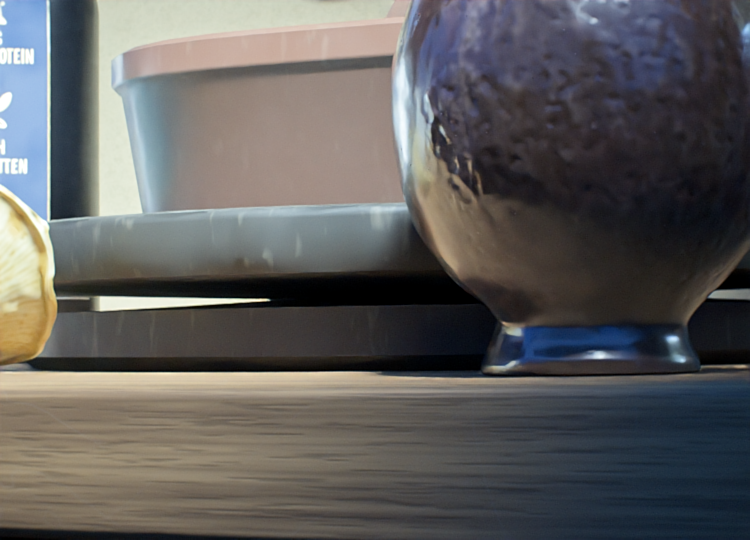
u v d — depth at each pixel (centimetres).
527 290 35.8
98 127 87.5
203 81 52.7
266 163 52.0
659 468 30.2
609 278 35.1
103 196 103.1
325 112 51.2
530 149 34.3
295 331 44.3
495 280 36.1
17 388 35.1
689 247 35.1
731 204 35.2
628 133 34.0
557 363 35.7
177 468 33.6
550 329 36.1
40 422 34.7
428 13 36.2
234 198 52.6
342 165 51.1
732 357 45.9
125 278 45.4
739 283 51.9
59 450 34.5
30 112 65.8
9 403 35.0
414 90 36.1
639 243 34.7
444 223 36.1
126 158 102.7
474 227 35.5
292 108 51.5
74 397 34.5
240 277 44.8
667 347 36.2
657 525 30.2
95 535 34.2
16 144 65.6
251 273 43.3
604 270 35.0
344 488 32.3
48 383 35.9
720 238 35.5
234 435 33.2
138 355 46.7
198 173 53.2
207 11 101.1
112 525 34.0
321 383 33.5
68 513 34.4
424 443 31.8
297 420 32.7
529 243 35.0
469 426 31.5
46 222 47.2
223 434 33.3
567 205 34.3
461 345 43.6
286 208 43.0
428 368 44.1
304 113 51.4
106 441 34.2
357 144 50.9
